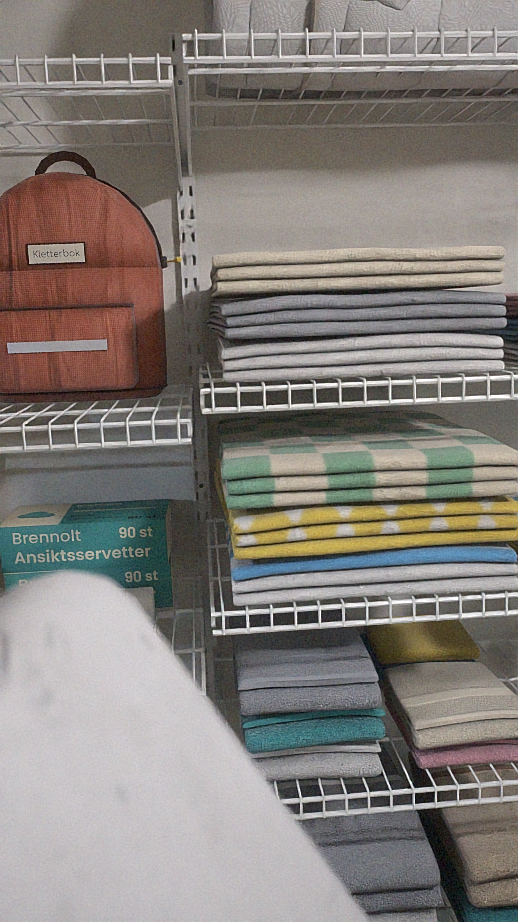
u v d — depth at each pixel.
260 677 0.884
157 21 1.070
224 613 0.823
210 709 0.110
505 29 0.836
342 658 0.917
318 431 0.957
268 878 0.096
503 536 0.832
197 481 1.180
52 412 0.875
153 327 0.933
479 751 0.915
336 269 0.764
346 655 0.925
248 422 1.063
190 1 1.069
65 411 0.858
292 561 0.823
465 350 0.798
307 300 0.768
